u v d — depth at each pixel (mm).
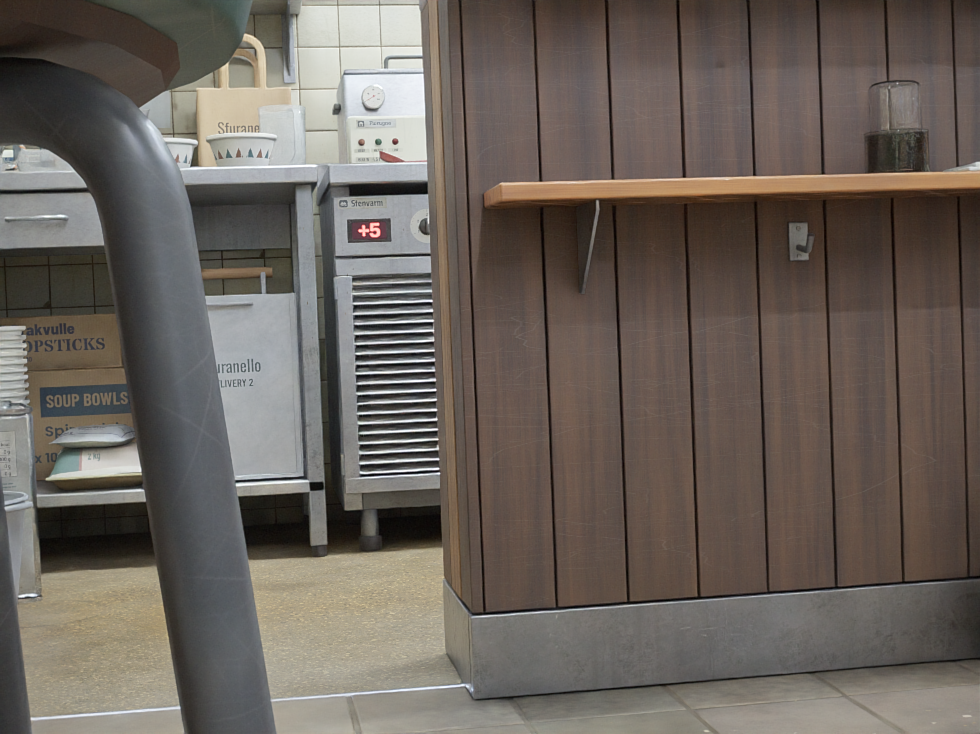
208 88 3292
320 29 3555
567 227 1876
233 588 307
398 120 3176
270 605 2554
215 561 305
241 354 3042
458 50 1848
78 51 317
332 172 2993
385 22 3580
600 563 1895
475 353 1862
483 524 1868
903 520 1960
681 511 1910
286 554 3104
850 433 1944
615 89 1881
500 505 1871
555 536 1886
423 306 3080
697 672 1916
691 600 1913
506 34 1857
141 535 3469
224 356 3036
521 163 1864
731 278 1911
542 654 1882
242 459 3048
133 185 303
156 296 303
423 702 1876
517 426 1872
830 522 1943
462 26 1849
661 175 1894
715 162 1904
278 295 3053
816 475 1938
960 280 1968
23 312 3462
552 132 1870
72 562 3106
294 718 1823
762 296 1919
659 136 1892
